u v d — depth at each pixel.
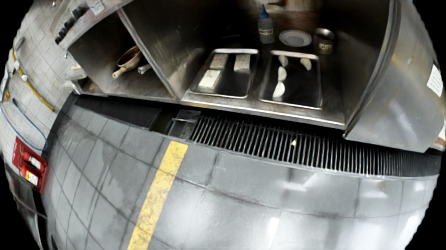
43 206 0.751
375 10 0.159
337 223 0.406
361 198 0.416
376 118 0.298
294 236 0.435
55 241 0.505
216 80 0.610
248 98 0.544
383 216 0.324
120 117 0.994
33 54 0.752
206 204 0.581
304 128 0.763
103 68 0.823
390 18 0.118
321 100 0.447
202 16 0.632
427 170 0.249
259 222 0.499
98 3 0.264
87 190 0.741
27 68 0.714
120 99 1.125
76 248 0.500
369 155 0.493
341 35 0.441
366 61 0.259
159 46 0.463
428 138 0.189
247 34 0.767
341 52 0.463
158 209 0.606
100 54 0.775
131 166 0.758
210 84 0.596
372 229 0.321
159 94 0.677
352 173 0.482
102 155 0.857
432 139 0.169
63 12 0.288
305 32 0.682
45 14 0.668
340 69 0.485
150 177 0.699
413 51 0.110
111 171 0.773
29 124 0.879
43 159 1.084
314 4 0.736
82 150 0.948
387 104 0.246
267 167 0.602
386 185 0.388
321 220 0.435
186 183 0.646
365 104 0.302
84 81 1.175
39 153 1.035
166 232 0.543
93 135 0.992
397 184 0.358
